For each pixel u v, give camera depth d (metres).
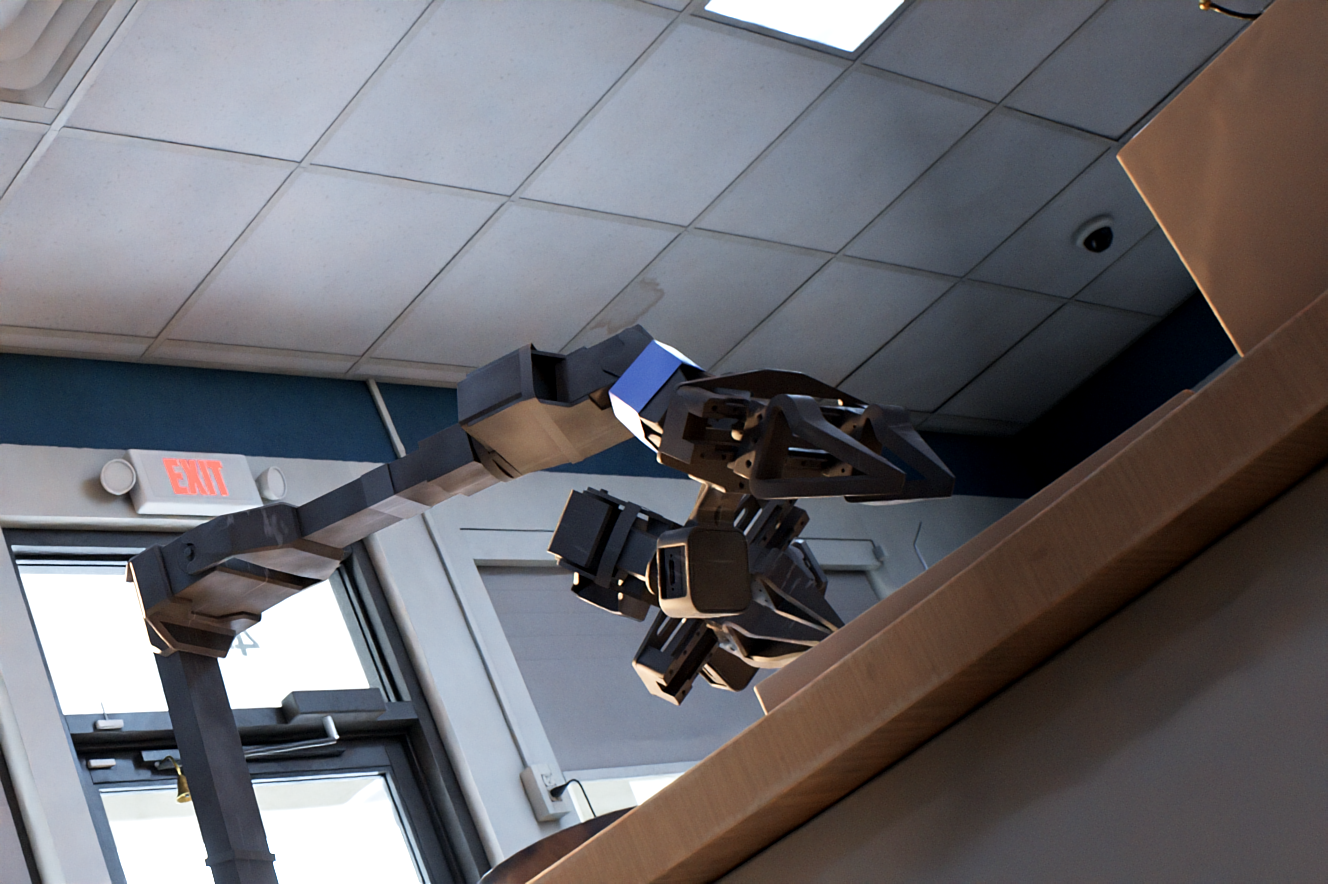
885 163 4.899
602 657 5.047
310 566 1.301
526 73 4.200
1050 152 5.075
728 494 1.083
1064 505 0.558
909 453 0.996
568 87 4.281
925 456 0.986
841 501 5.914
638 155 4.578
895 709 0.607
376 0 3.873
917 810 0.643
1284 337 0.499
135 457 4.509
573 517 1.338
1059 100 4.862
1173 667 0.565
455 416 5.221
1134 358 6.301
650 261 5.004
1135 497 0.538
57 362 4.635
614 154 4.549
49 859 3.912
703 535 1.082
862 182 4.949
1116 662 0.582
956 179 5.061
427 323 4.969
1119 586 0.564
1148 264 5.823
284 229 4.460
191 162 4.164
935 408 6.297
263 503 4.698
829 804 0.675
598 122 4.424
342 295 4.754
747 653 1.240
